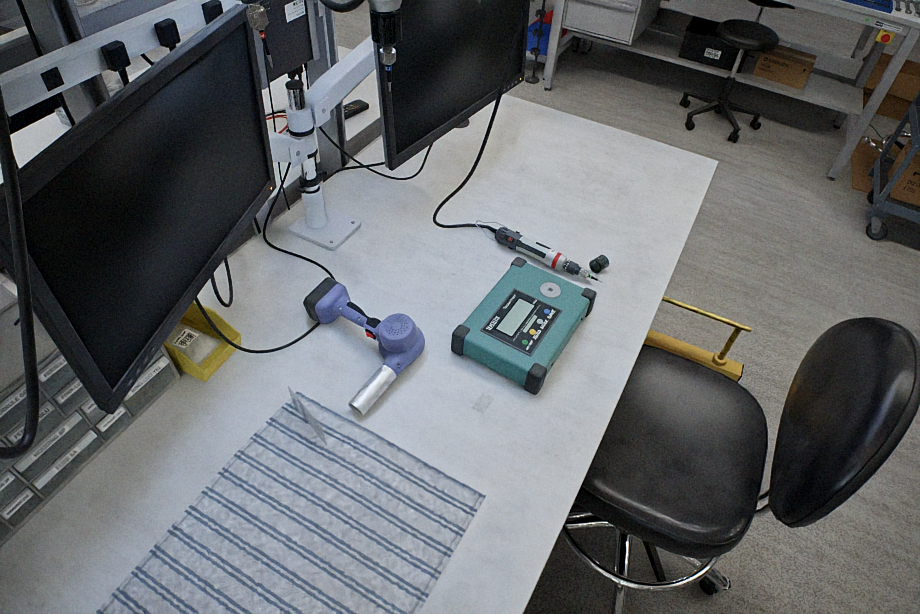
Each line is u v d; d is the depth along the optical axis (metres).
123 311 0.703
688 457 1.250
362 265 1.295
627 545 1.533
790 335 2.302
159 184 0.718
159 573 0.821
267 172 1.018
